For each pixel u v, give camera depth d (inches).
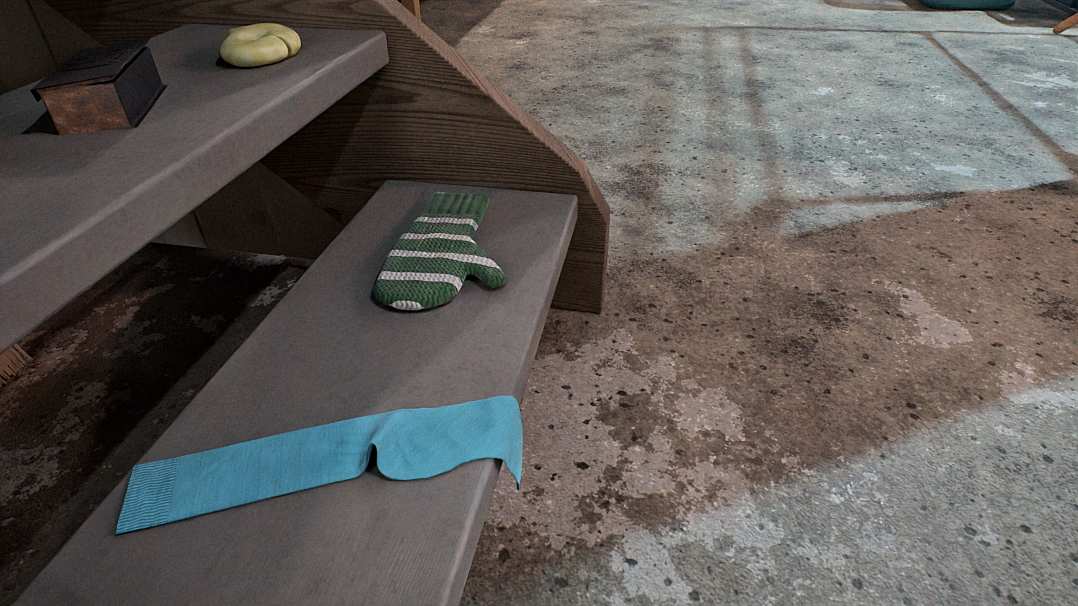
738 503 26.03
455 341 22.90
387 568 15.82
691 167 52.15
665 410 30.28
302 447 18.90
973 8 94.69
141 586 15.55
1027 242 41.93
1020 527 24.93
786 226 44.14
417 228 28.13
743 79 70.37
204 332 35.67
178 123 19.96
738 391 31.23
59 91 18.65
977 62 74.02
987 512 25.49
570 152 32.15
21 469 28.05
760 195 47.95
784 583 23.23
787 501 26.07
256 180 37.90
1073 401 30.32
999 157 52.74
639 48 81.17
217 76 23.88
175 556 16.19
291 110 22.49
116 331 35.87
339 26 29.61
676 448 28.40
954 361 32.72
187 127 19.66
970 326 34.99
